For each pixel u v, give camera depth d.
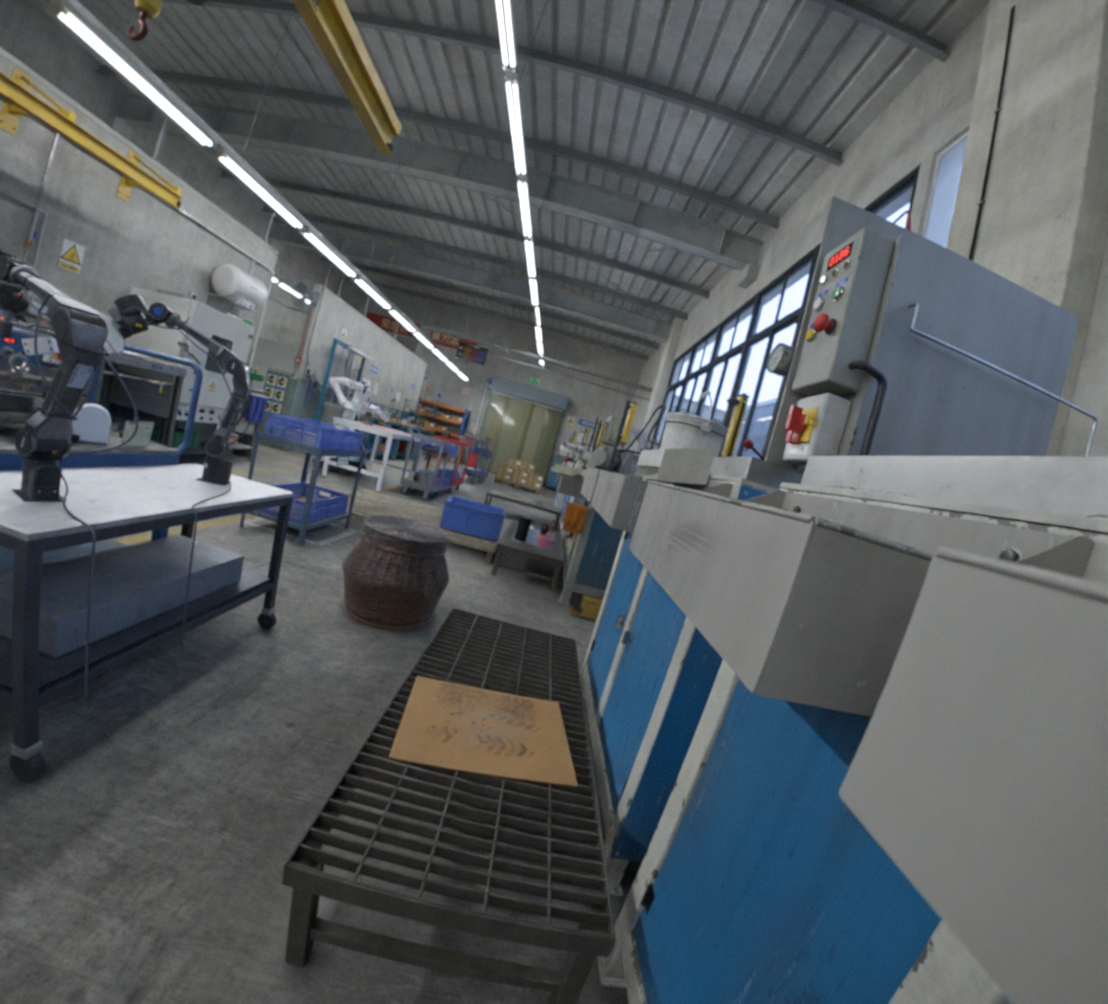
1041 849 0.084
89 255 2.729
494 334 13.718
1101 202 1.397
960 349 0.837
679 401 8.225
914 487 0.418
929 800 0.116
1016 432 0.861
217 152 2.758
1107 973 0.063
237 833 0.781
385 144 2.365
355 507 3.459
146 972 0.507
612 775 1.071
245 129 5.262
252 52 4.255
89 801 0.714
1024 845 0.088
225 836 0.765
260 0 3.495
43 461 0.769
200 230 3.630
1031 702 0.097
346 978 0.601
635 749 0.972
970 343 0.836
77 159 2.408
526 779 0.897
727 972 0.439
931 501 0.372
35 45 3.836
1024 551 0.273
